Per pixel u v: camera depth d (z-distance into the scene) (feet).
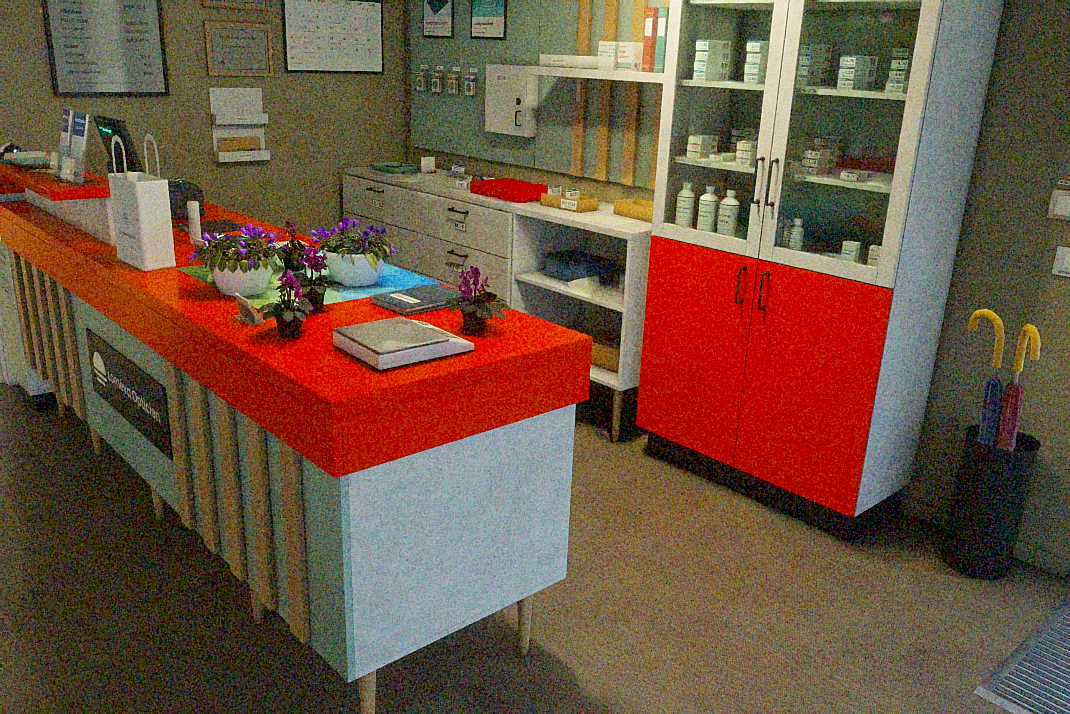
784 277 9.629
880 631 8.339
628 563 9.292
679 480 11.170
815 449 9.755
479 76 14.740
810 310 9.469
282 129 15.094
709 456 10.906
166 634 7.878
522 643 7.739
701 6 10.350
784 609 8.617
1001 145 9.025
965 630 8.404
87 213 9.578
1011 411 8.576
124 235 8.423
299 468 6.088
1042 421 9.244
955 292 9.660
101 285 8.523
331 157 15.850
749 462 10.466
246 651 7.703
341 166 16.031
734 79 11.122
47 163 10.111
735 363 10.340
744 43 10.951
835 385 9.418
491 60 14.442
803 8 8.873
